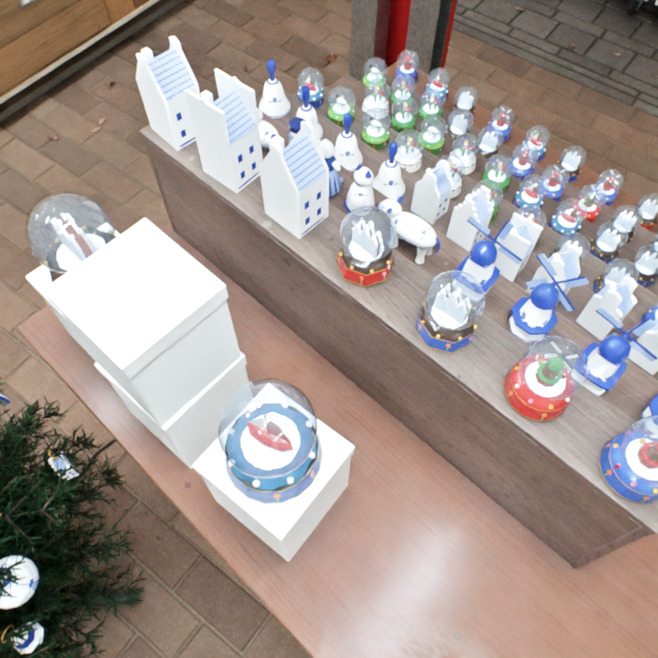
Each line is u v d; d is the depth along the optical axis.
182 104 0.782
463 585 0.752
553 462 0.628
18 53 2.002
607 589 0.751
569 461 0.611
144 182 2.007
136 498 1.482
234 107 0.720
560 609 0.739
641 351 0.649
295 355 0.914
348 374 0.885
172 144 0.828
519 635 0.724
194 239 0.984
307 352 0.917
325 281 0.735
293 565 0.762
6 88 2.032
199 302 0.596
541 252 0.881
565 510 0.679
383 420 0.862
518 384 0.619
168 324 0.583
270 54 2.352
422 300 0.708
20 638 0.823
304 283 0.784
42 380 1.638
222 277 0.986
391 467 0.827
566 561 0.767
